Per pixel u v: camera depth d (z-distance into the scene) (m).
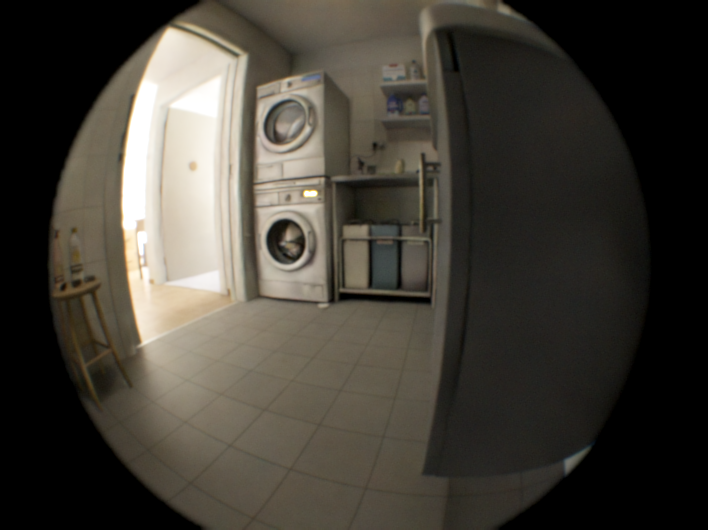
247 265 2.036
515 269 0.214
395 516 0.408
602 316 0.188
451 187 0.220
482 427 0.245
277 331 1.483
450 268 0.232
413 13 1.565
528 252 0.208
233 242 1.971
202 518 0.311
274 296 2.096
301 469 0.567
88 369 0.730
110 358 0.898
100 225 0.873
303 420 0.771
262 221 2.016
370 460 0.603
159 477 0.400
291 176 1.888
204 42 1.321
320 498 0.472
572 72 0.148
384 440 0.679
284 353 1.227
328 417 0.790
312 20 1.710
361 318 1.680
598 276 0.186
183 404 0.773
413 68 1.900
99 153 0.779
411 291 1.895
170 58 1.733
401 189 2.246
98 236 0.866
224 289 2.201
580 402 0.203
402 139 2.198
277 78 2.163
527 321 0.217
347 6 1.516
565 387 0.209
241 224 1.927
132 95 0.876
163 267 2.612
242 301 2.022
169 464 0.475
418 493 0.473
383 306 1.900
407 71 2.058
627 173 0.150
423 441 0.660
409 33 1.914
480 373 0.238
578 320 0.199
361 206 2.407
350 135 2.323
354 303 1.983
